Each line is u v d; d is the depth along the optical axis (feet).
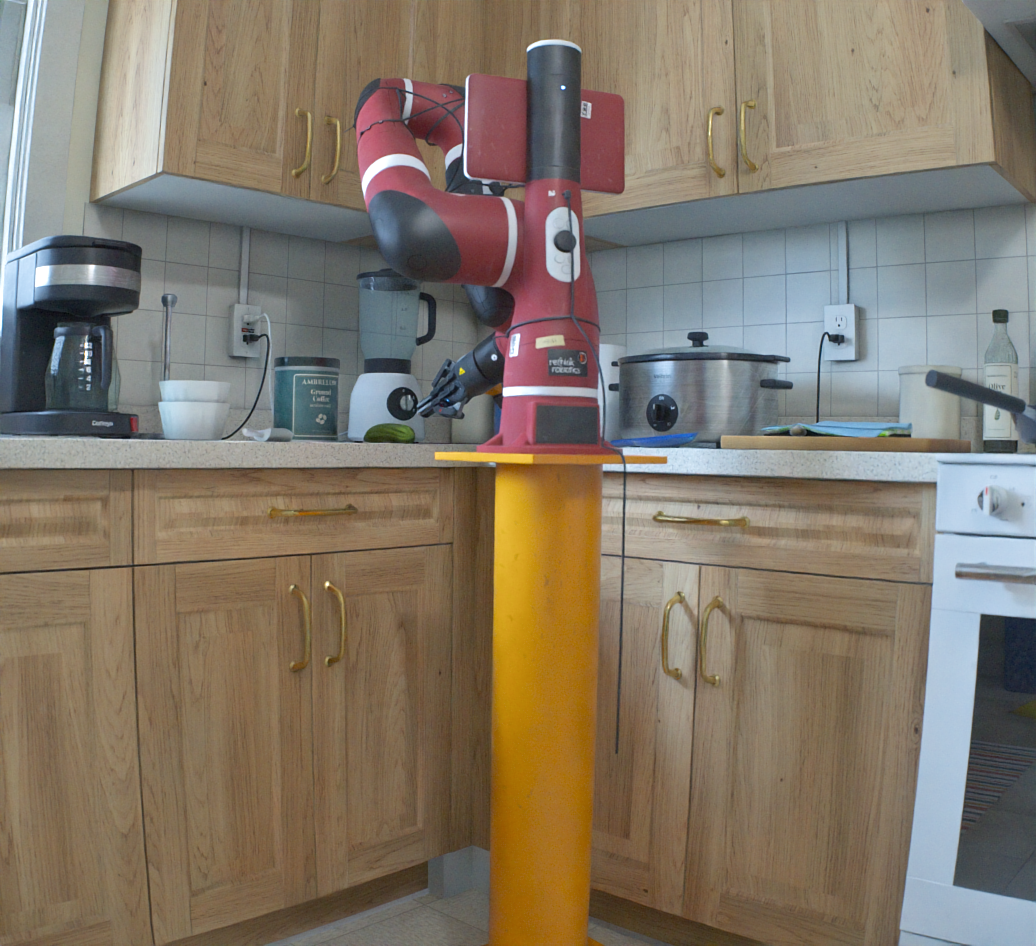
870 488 4.706
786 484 5.018
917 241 6.433
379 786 5.919
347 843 5.737
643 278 7.980
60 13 6.164
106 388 5.430
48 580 4.431
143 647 4.795
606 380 7.478
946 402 5.892
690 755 5.378
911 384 5.988
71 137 6.364
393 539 5.981
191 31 5.855
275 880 5.354
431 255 4.732
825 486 4.870
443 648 6.288
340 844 5.695
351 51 6.807
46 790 4.393
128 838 4.700
